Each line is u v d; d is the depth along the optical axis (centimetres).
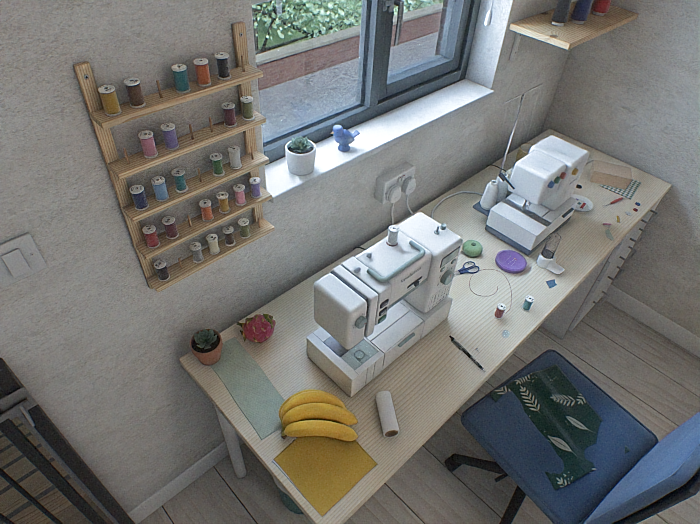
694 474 95.6
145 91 86.5
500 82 177.5
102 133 83.7
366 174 149.2
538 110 216.1
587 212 181.1
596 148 216.9
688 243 205.8
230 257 126.3
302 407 109.5
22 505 165.2
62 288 96.0
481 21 165.4
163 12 81.2
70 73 76.1
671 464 99.2
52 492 169.2
